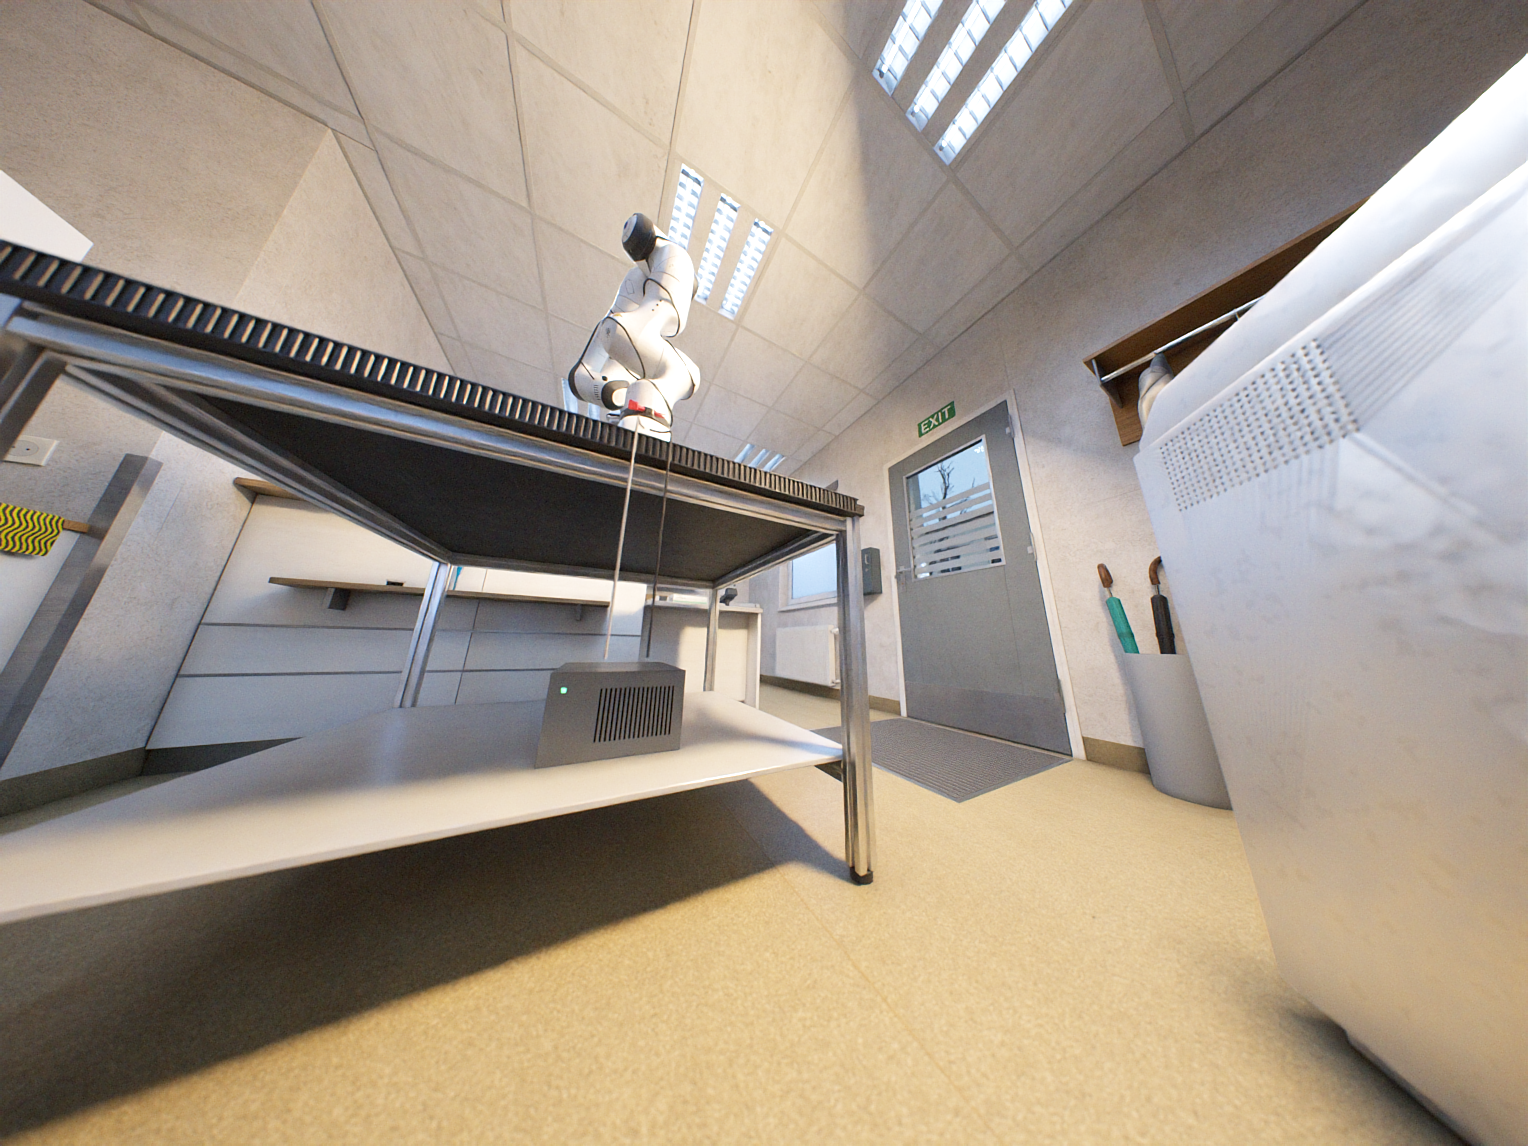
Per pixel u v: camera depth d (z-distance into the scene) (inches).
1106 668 56.77
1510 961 11.15
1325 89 45.36
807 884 26.28
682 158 58.69
